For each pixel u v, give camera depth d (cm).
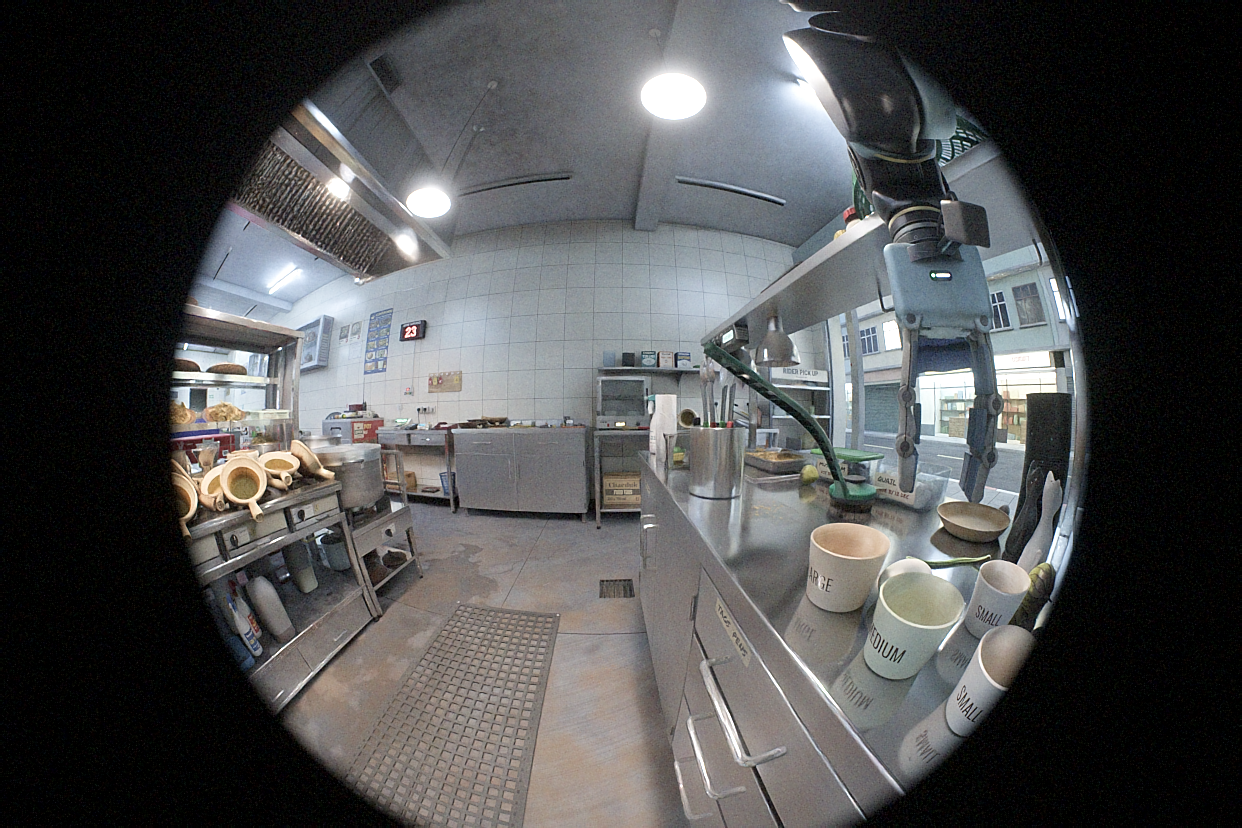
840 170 140.7
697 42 49.1
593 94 105.6
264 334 59.1
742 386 302.3
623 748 47.3
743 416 286.2
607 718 60.3
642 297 291.2
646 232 287.9
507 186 194.5
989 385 7.4
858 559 14.9
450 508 261.2
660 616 69.3
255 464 34.7
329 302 251.4
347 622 59.8
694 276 294.3
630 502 253.3
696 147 162.5
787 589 21.2
